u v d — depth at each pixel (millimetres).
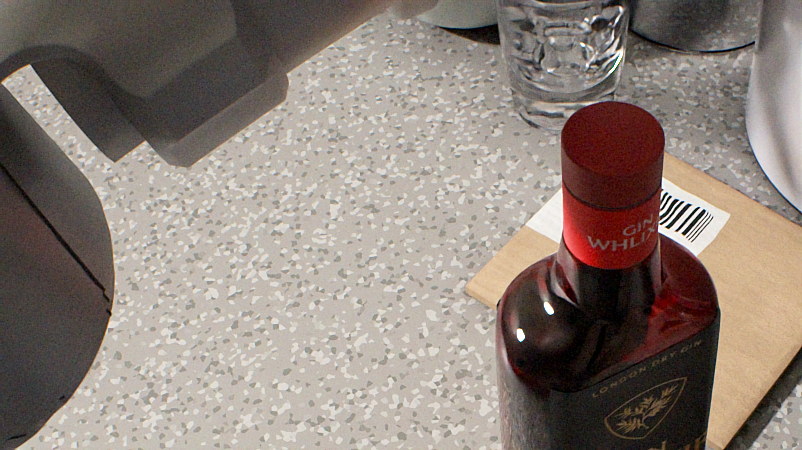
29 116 172
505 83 464
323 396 397
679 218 422
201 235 433
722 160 440
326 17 168
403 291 416
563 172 220
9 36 137
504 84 464
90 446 391
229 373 403
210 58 153
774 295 404
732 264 411
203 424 393
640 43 473
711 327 262
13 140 158
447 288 416
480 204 434
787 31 369
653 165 212
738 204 424
